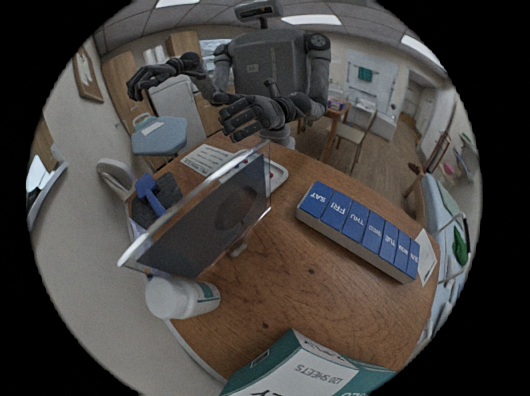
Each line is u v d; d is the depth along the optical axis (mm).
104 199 197
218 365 77
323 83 377
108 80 508
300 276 156
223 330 117
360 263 147
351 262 152
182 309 74
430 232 390
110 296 71
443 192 390
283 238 195
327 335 94
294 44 306
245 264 177
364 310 100
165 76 194
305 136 2011
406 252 105
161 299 69
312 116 347
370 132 2126
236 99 180
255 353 92
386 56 786
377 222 150
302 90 471
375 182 1264
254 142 376
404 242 116
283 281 156
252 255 184
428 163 1094
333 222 165
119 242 177
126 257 61
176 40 865
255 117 188
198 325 120
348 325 94
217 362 81
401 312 65
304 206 187
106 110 462
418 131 2659
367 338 67
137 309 99
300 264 167
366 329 79
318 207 183
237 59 428
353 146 1767
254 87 523
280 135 742
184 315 77
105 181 237
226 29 1311
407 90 2312
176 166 355
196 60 249
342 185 243
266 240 196
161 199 272
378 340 54
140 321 84
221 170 102
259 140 387
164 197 275
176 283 87
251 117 183
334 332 94
